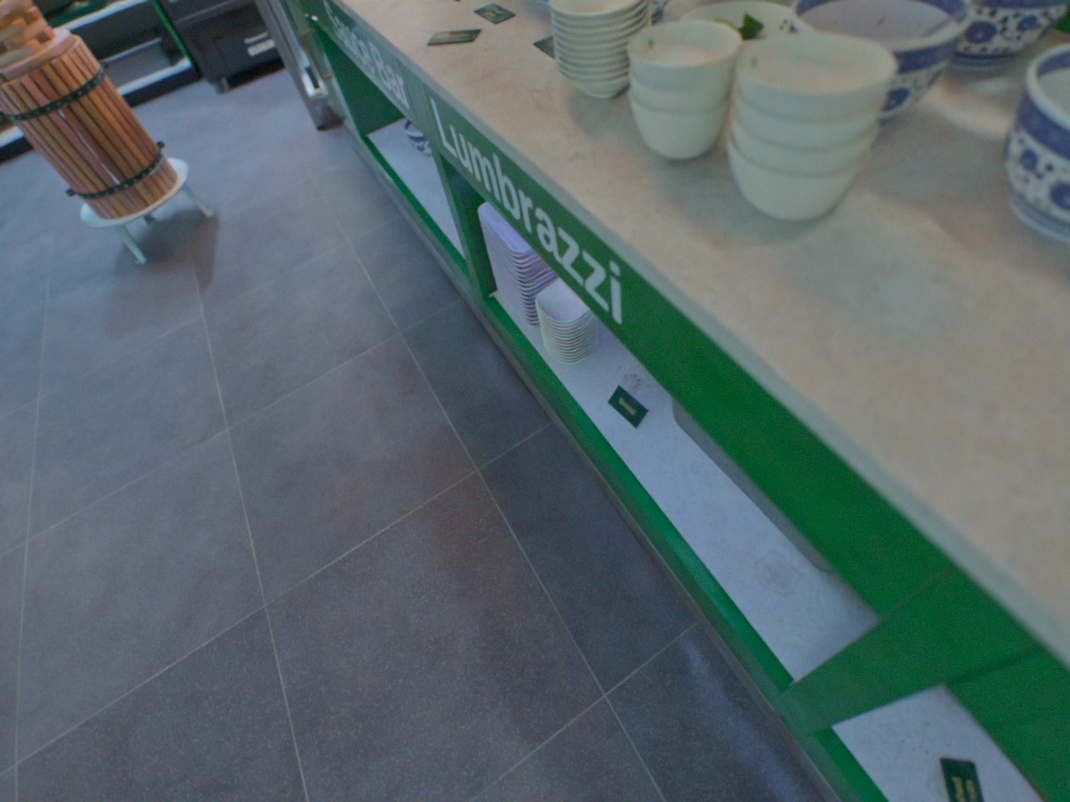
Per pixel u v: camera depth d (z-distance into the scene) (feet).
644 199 1.817
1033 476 1.087
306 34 5.773
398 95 3.641
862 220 1.601
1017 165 1.406
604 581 3.780
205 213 7.523
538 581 3.850
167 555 4.433
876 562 1.394
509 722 3.359
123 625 4.128
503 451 4.533
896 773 2.297
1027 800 2.174
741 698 3.246
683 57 1.904
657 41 1.918
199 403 5.411
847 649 1.755
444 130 3.060
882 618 1.511
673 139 1.791
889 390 1.253
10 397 5.921
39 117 5.637
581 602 3.720
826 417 1.241
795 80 1.573
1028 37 1.815
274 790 3.332
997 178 1.622
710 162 1.887
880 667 1.623
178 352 5.926
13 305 7.005
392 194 6.780
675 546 3.015
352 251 6.533
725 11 2.319
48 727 3.757
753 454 1.701
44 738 3.716
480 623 3.739
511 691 3.460
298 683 3.684
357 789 3.269
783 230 1.626
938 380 1.249
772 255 1.571
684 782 3.050
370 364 5.364
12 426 5.639
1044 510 1.046
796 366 1.331
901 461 1.148
